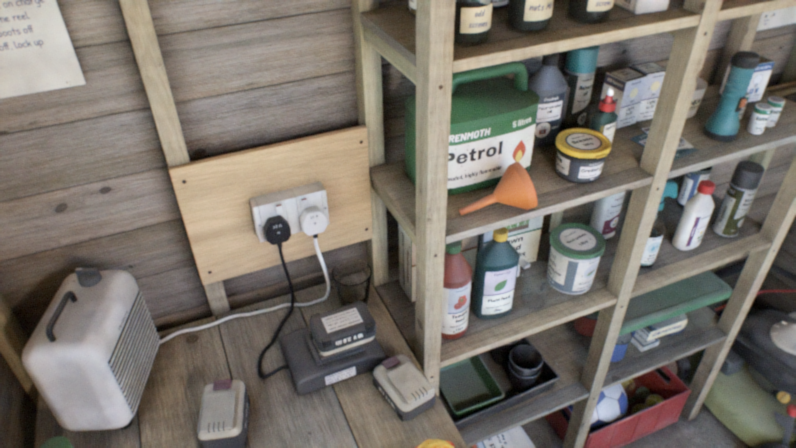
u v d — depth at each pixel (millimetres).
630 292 1376
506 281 1260
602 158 1112
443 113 872
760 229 1569
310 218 1140
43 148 983
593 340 1509
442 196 964
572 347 1718
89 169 1033
